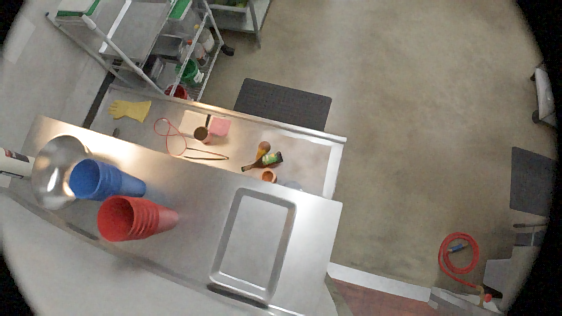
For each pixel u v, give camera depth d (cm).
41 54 110.2
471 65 230.6
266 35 261.5
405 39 244.8
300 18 263.3
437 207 200.4
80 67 135.9
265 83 245.9
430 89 228.2
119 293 45.5
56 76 122.5
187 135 141.6
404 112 224.8
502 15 243.3
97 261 56.4
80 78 138.0
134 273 57.9
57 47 118.0
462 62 232.3
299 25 260.9
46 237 56.9
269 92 243.1
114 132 146.4
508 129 210.2
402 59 239.1
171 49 186.7
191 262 65.7
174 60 177.9
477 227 192.1
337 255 199.1
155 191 72.0
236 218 63.2
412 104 226.0
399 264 192.2
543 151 200.2
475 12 246.8
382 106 228.4
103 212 49.7
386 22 252.3
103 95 157.8
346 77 239.6
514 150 203.9
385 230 200.3
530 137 205.5
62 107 131.2
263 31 263.3
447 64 233.2
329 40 252.5
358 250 198.5
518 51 229.7
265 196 62.2
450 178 205.3
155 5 150.7
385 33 248.7
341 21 257.4
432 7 252.7
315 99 235.6
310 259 63.1
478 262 184.7
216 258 59.3
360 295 189.2
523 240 175.3
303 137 136.4
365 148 219.8
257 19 237.8
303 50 252.2
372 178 212.4
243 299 60.8
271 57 253.7
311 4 267.1
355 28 253.5
